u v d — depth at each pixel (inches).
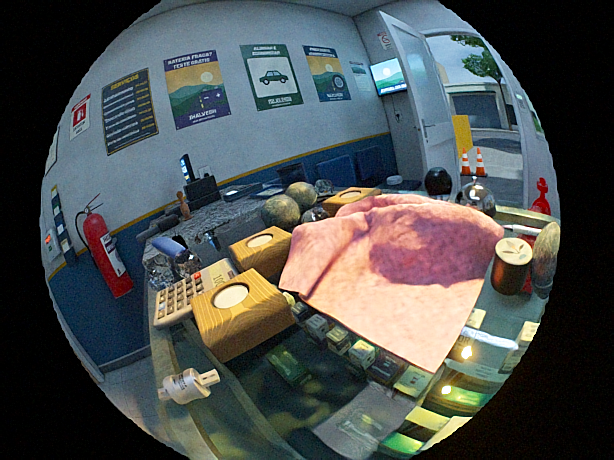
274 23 58.52
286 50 63.58
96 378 29.69
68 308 32.00
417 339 5.83
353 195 17.49
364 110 88.89
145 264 20.99
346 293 9.10
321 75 73.51
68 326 29.65
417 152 94.27
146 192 48.17
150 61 39.97
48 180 25.36
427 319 6.40
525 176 51.60
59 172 29.26
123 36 27.75
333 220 10.71
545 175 39.81
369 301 8.29
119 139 41.00
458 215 7.51
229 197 36.77
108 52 27.04
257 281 9.30
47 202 26.34
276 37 60.43
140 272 48.97
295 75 67.43
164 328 9.36
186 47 45.01
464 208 7.51
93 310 39.22
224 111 56.68
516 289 5.01
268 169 67.59
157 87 43.96
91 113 33.09
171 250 15.69
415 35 54.40
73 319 32.84
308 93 71.65
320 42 70.94
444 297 6.96
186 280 12.65
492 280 6.21
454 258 7.65
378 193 16.86
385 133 98.96
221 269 12.92
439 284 7.66
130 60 35.57
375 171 90.57
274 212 16.25
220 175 59.45
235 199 37.44
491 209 10.46
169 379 5.10
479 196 10.53
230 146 59.74
